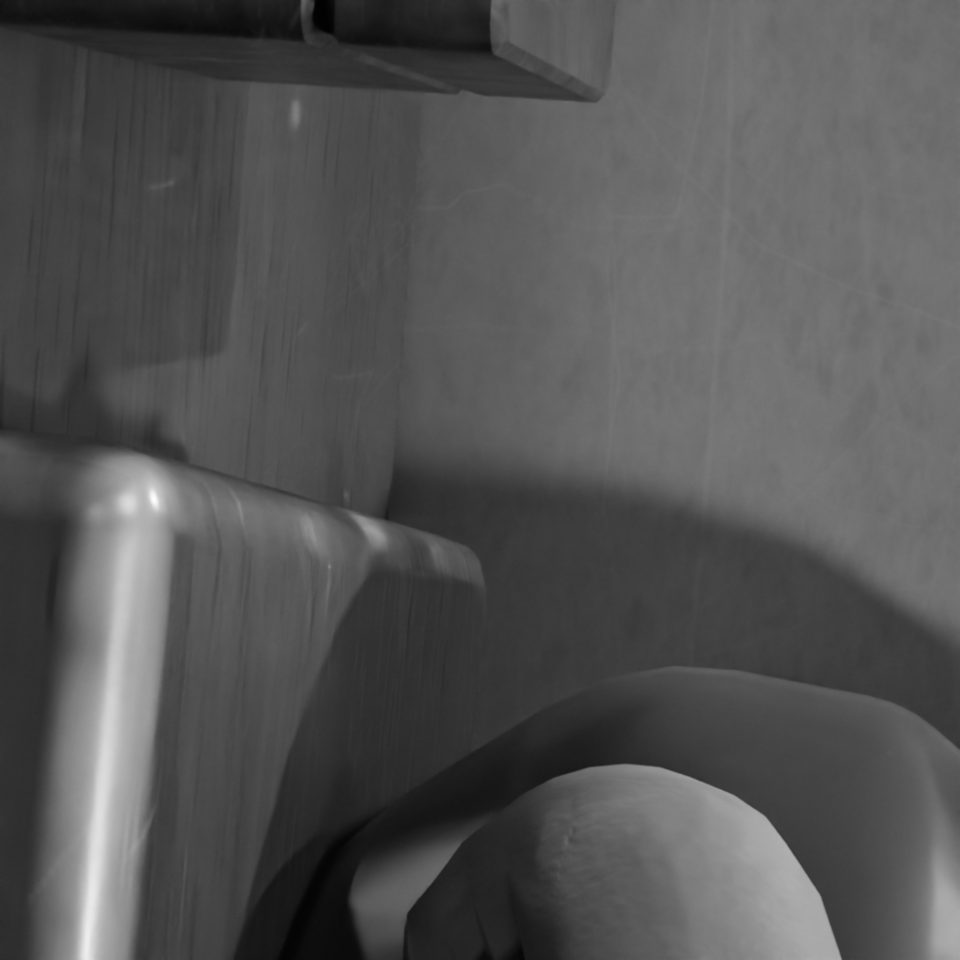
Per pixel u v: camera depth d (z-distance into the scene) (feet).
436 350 1.330
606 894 0.313
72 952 0.436
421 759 0.728
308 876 0.587
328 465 1.138
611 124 1.315
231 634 0.496
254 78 0.861
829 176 1.298
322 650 0.581
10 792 0.437
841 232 1.297
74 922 0.436
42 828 0.436
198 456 0.918
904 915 0.512
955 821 0.550
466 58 0.672
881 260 1.294
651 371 1.312
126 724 0.441
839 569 1.298
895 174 1.293
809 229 1.300
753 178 1.304
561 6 0.739
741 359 1.305
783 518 1.303
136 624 0.442
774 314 1.303
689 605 1.310
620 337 1.315
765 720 0.569
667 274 1.311
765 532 1.304
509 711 1.325
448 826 0.561
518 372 1.323
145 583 0.443
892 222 1.293
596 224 1.316
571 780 0.336
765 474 1.304
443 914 0.332
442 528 1.330
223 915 0.509
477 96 1.325
